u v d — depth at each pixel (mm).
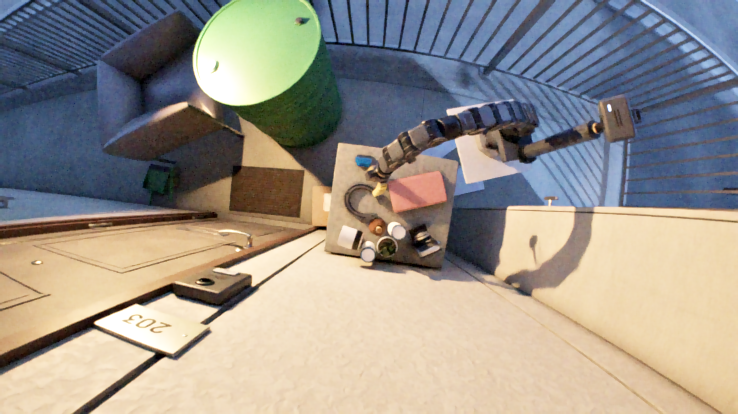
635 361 333
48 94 1948
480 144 1074
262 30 972
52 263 452
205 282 422
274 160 1912
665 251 317
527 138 913
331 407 230
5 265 360
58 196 1808
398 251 980
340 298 540
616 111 417
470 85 1754
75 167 2028
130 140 1266
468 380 295
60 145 2012
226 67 1002
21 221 665
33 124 2006
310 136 1674
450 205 948
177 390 206
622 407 221
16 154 2073
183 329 303
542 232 729
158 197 2004
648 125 1363
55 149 2022
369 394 257
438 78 1764
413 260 980
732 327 177
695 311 243
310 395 243
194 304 393
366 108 1827
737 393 144
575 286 555
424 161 934
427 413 234
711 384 187
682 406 196
